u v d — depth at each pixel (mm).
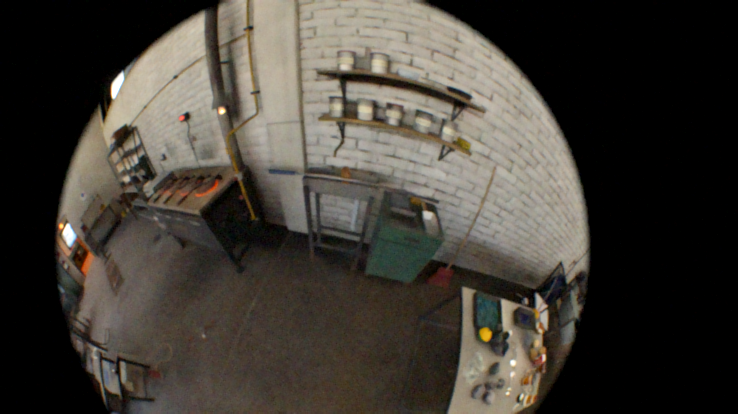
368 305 1431
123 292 1361
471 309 669
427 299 1423
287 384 1034
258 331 1295
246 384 1005
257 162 1394
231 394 930
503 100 299
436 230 982
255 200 1609
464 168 852
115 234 2281
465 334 595
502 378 346
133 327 1095
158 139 1256
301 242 1876
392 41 374
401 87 624
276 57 569
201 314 1349
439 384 919
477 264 1471
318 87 764
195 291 1497
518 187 662
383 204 1150
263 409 885
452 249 1476
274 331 1301
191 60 476
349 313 1394
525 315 534
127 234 2198
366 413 868
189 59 457
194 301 1427
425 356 1102
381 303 1436
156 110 869
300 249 1819
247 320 1350
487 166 733
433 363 1050
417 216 1077
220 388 946
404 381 999
